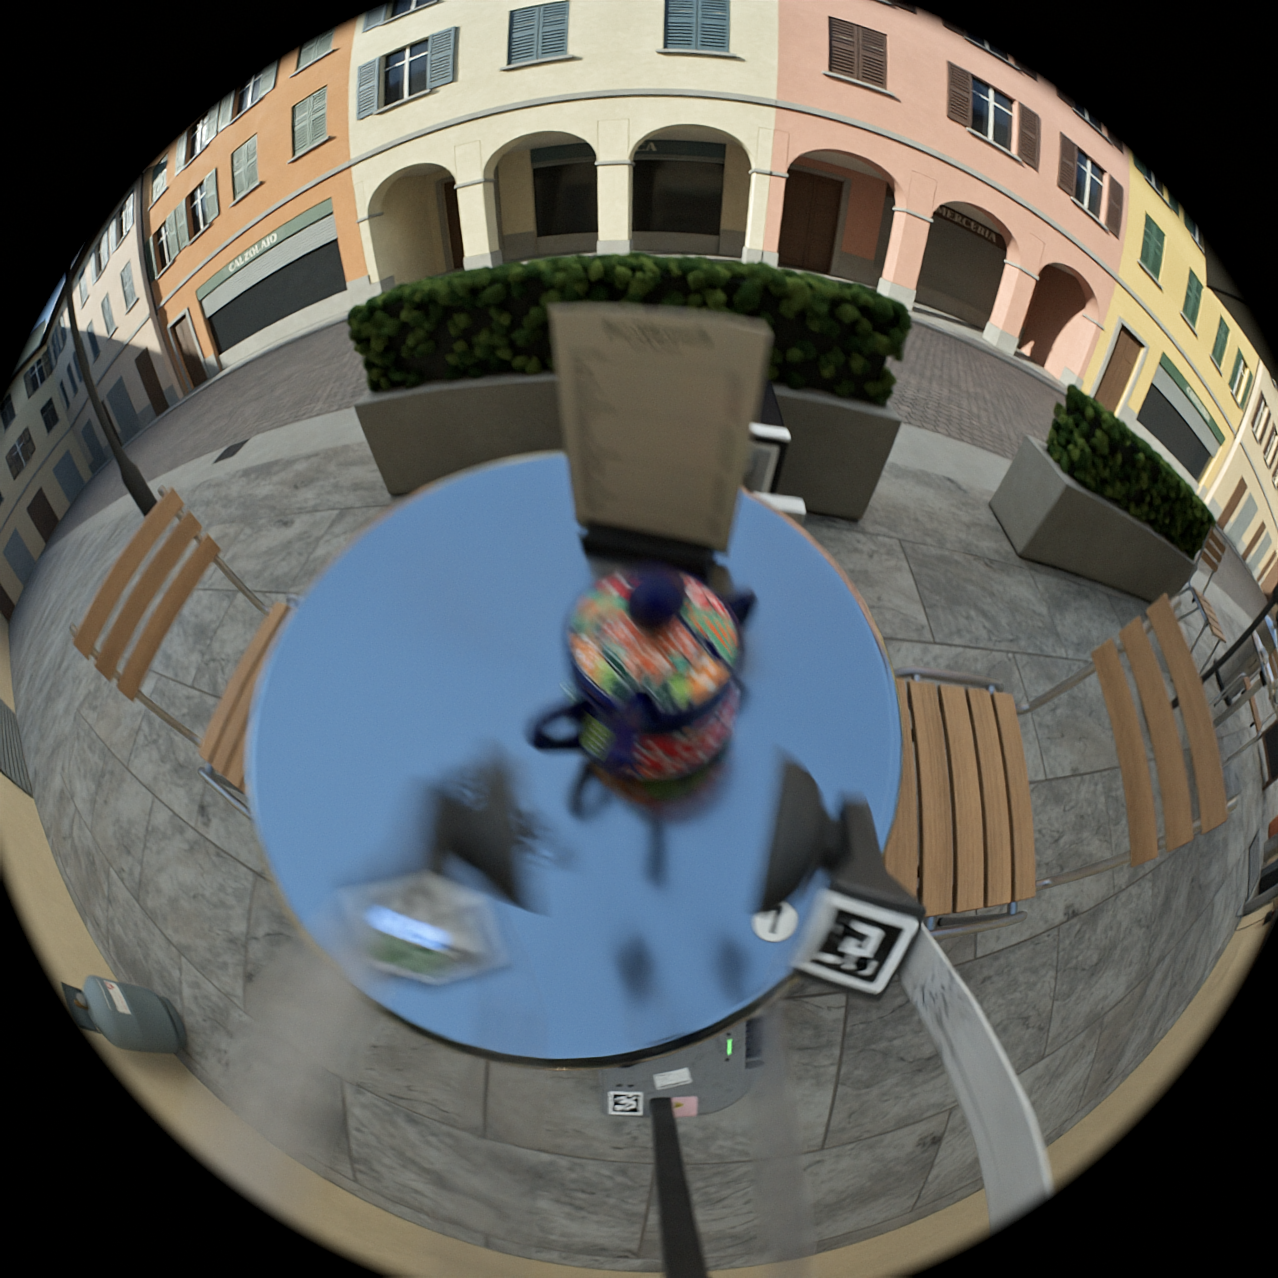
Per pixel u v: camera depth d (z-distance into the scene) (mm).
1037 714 1081
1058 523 1296
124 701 973
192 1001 403
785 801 81
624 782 284
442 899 60
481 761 289
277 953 642
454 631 350
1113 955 517
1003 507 1601
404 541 414
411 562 396
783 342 1099
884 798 273
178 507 473
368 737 293
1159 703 313
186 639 1193
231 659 1150
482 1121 485
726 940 225
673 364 255
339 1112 383
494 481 468
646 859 256
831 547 1463
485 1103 523
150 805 762
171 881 638
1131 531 1149
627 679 219
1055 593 1411
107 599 324
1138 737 344
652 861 255
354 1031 572
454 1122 467
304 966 644
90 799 633
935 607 1325
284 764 272
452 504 446
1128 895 630
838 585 386
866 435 1239
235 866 752
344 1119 372
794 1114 512
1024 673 1174
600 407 298
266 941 652
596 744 253
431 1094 509
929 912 440
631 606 206
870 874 62
